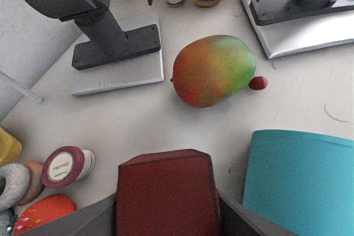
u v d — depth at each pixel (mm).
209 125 188
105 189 180
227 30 248
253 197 108
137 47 245
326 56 196
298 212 82
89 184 186
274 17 209
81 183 189
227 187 157
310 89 183
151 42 238
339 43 192
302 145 93
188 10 289
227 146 173
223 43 132
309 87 184
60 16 166
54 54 306
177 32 270
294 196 86
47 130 234
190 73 134
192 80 134
